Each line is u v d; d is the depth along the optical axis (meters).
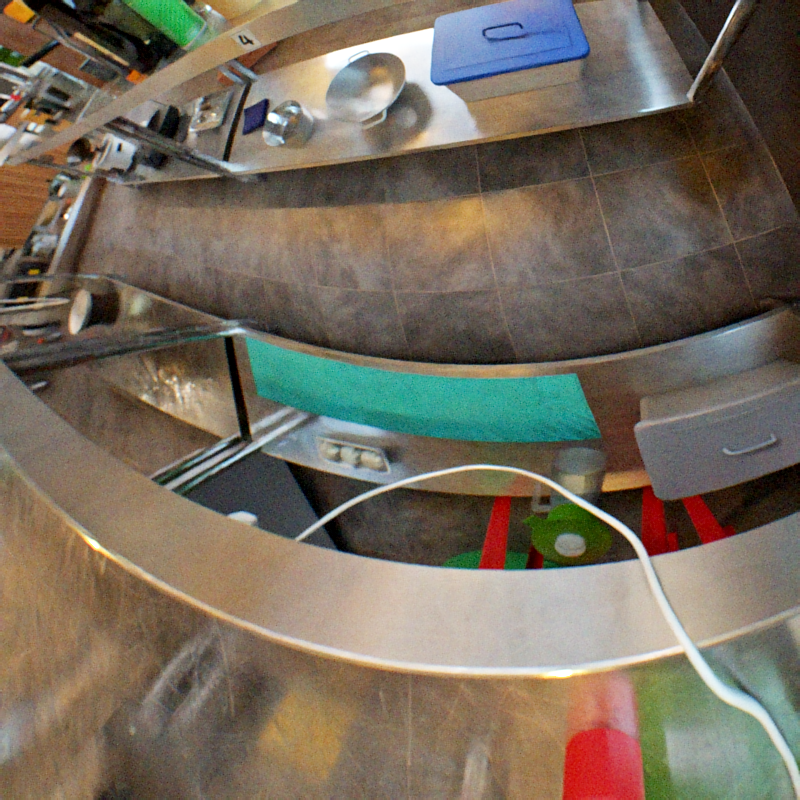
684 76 0.896
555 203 0.877
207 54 0.247
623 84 0.883
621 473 0.244
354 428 0.250
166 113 0.714
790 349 0.447
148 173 0.598
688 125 1.019
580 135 1.005
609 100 0.853
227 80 1.117
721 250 0.781
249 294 0.562
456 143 0.791
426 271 0.741
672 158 0.954
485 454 0.270
